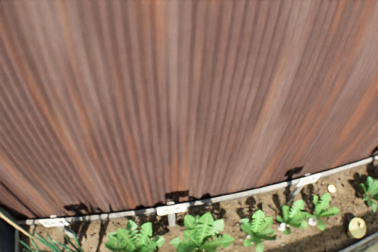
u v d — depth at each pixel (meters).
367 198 1.371
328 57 0.784
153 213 1.342
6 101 0.646
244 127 0.984
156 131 0.895
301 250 1.230
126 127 0.846
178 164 1.100
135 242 1.112
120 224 1.299
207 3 0.572
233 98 0.852
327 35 0.713
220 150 1.083
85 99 0.719
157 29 0.608
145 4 0.545
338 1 0.610
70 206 1.217
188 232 1.055
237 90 0.821
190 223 1.085
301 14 0.640
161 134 0.926
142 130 0.888
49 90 0.658
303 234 1.290
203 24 0.613
